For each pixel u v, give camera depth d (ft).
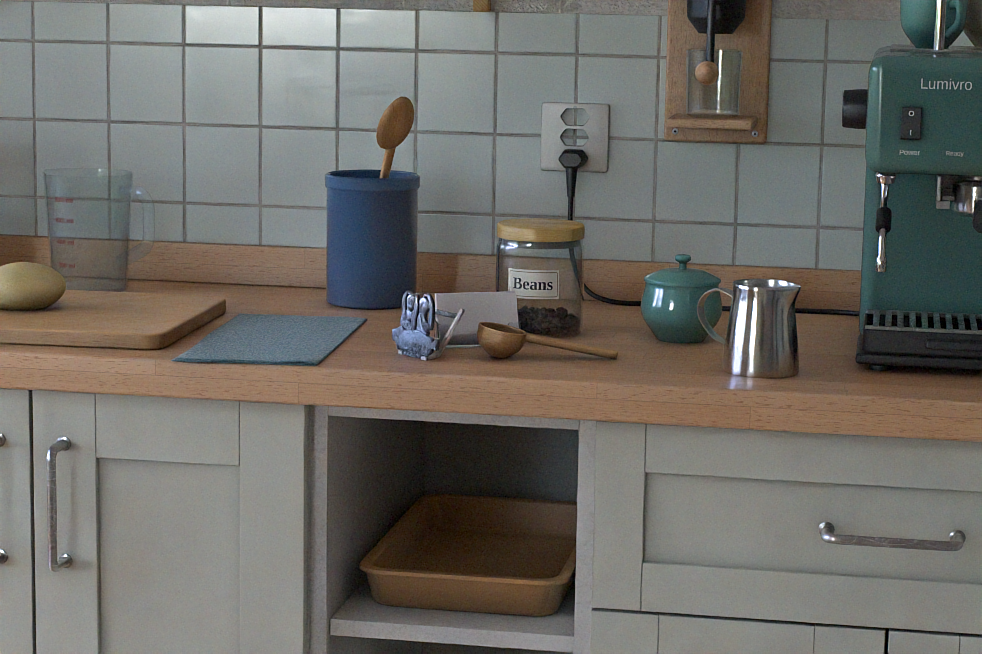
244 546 7.719
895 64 7.426
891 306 7.955
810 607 7.391
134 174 9.398
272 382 7.538
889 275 7.939
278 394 7.541
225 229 9.363
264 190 9.306
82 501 7.802
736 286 7.490
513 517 8.948
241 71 9.244
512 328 7.810
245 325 8.259
